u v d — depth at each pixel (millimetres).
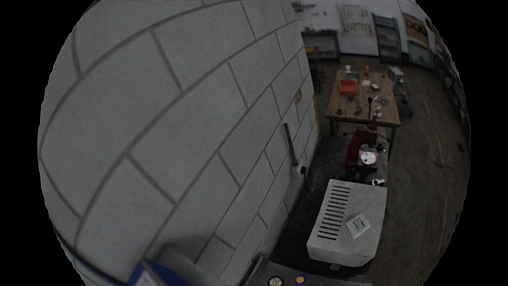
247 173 706
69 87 161
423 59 2761
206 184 531
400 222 1351
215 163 555
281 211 1061
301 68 1082
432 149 1664
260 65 693
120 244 286
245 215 730
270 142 833
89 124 229
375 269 1137
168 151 410
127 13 223
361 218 643
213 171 551
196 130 478
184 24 372
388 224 1420
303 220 1102
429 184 1396
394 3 2205
